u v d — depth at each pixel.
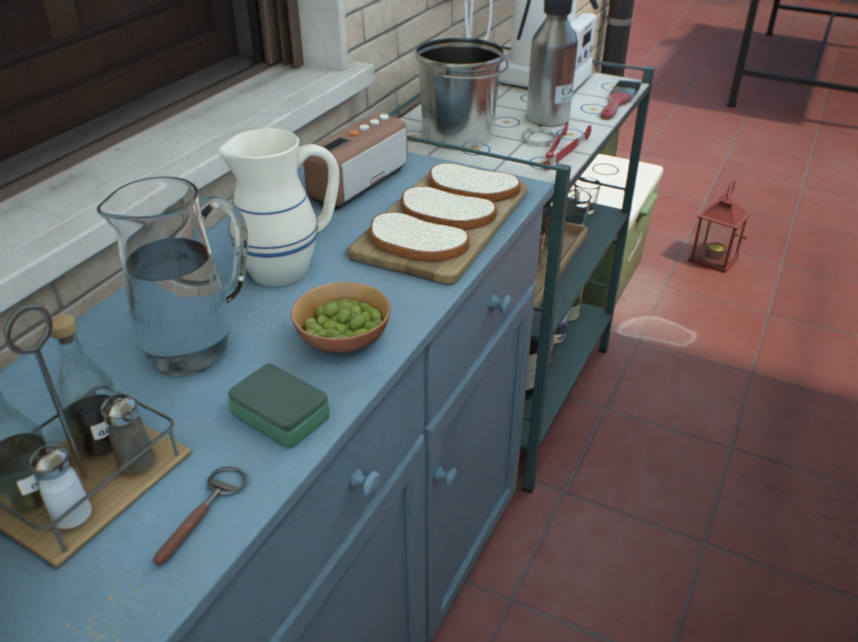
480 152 1.433
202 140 1.171
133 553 0.711
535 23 1.688
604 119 1.638
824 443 1.989
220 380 0.905
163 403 0.874
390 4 1.528
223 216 1.253
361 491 0.958
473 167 1.359
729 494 1.855
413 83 1.706
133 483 0.768
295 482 0.780
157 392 0.889
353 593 1.055
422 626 1.371
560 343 2.098
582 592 1.641
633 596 1.633
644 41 4.712
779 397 2.131
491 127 1.524
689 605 1.615
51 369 0.922
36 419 0.853
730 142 3.505
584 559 1.709
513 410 1.559
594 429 2.036
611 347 2.310
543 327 1.574
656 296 2.523
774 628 1.570
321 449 0.816
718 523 1.786
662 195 3.089
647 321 2.416
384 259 1.088
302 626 0.910
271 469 0.794
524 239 1.284
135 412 0.742
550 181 1.405
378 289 1.056
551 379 1.980
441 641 1.552
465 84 1.432
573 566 1.694
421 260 1.083
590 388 2.164
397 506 1.117
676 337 2.348
